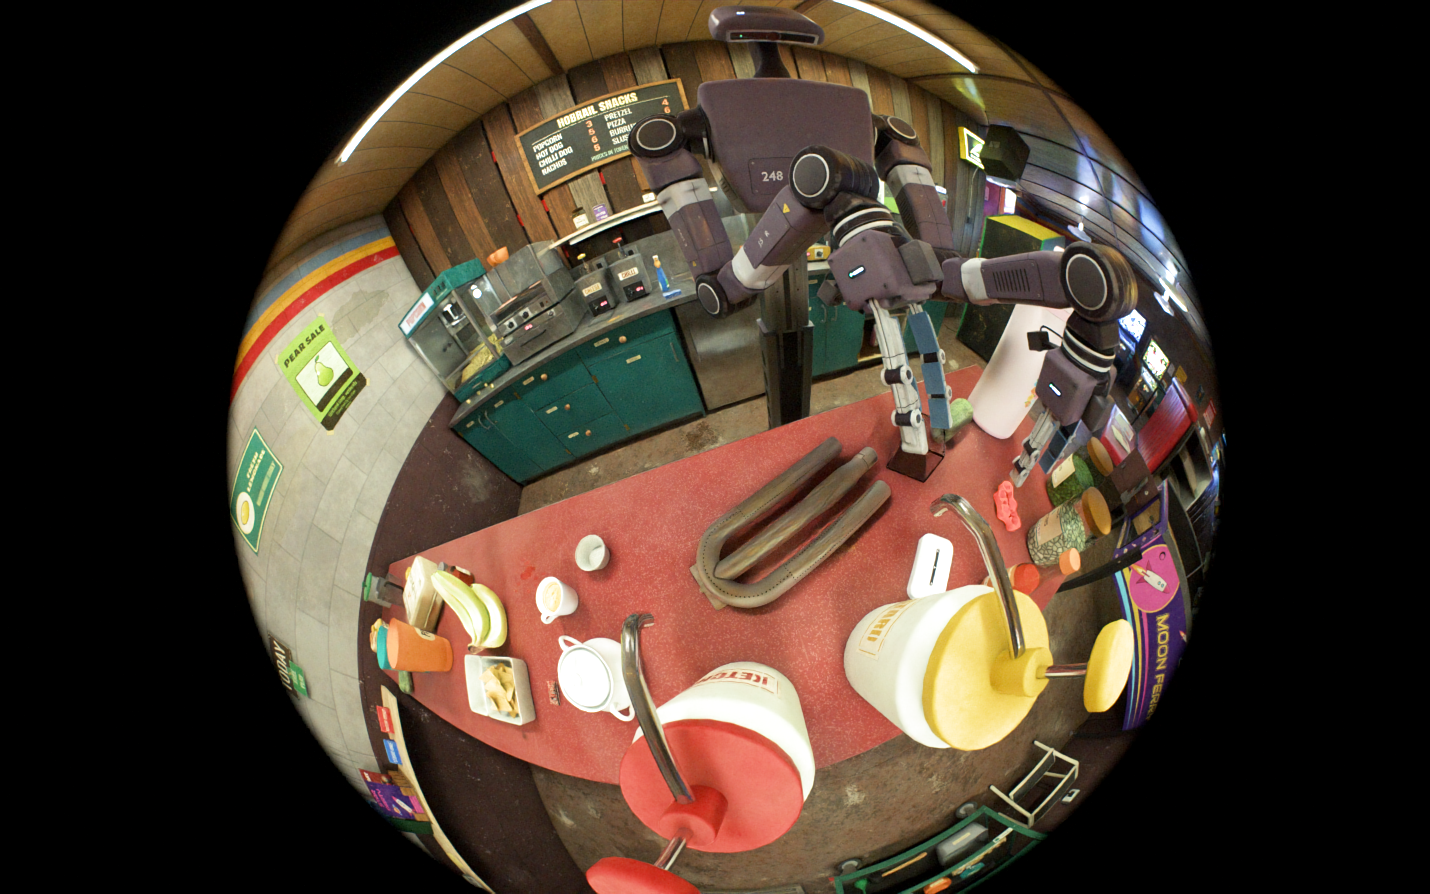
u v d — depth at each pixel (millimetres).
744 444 465
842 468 359
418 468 816
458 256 764
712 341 1410
